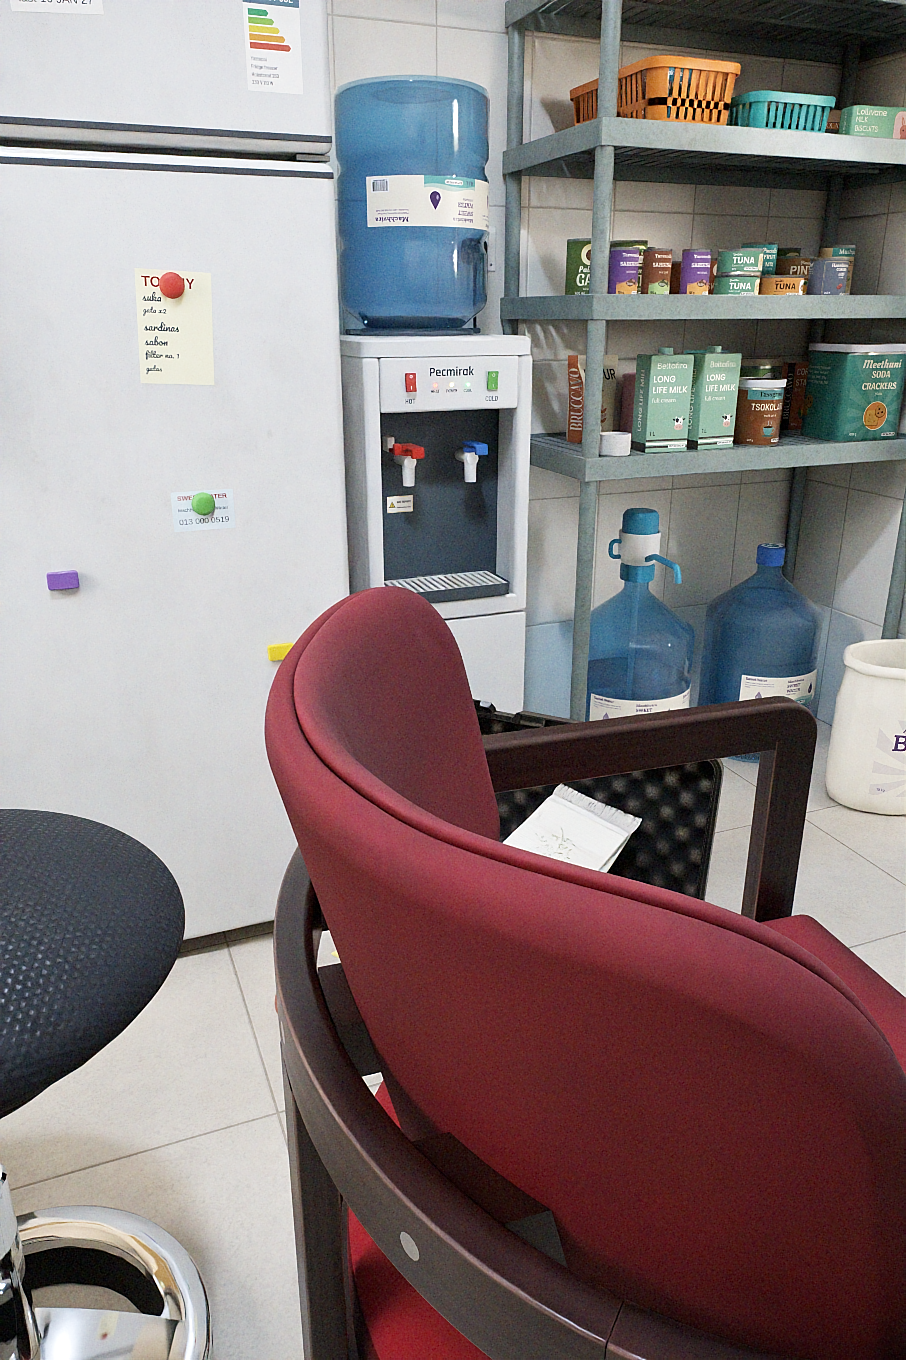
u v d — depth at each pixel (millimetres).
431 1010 378
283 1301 1040
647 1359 327
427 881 341
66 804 1415
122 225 1203
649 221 2080
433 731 672
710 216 2128
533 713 1524
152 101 1172
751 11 1844
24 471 1252
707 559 2424
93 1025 662
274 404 1340
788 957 296
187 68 1175
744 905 963
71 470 1272
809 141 1720
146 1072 1355
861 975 843
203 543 1366
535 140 1784
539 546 2237
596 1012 312
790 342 2308
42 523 1280
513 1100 366
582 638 1888
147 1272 1018
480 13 1823
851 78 2101
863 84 2133
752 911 951
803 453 1936
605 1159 348
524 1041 342
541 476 2181
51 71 1126
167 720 1430
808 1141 301
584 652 1899
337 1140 430
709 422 1918
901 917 1697
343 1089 441
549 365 2102
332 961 1586
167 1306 978
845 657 2007
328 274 1311
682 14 1861
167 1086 1330
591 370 1716
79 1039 652
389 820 365
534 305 1869
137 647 1379
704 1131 316
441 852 341
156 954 731
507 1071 358
